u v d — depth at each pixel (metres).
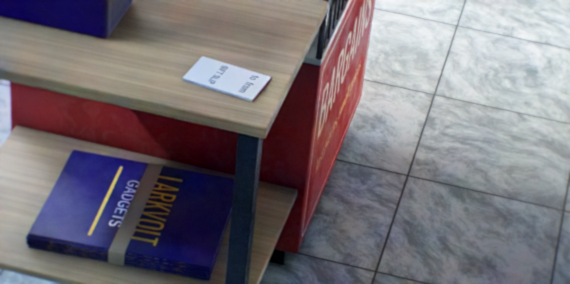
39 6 2.288
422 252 2.919
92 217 2.525
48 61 2.226
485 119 3.330
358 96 3.185
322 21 2.484
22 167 2.668
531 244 2.972
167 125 2.688
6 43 2.256
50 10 2.288
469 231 2.988
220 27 2.354
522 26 3.690
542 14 3.749
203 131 2.675
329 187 3.065
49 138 2.749
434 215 3.021
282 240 2.772
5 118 3.158
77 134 2.753
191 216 2.552
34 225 2.493
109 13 2.276
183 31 2.333
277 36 2.348
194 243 2.493
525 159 3.215
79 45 2.271
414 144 3.222
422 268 2.878
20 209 2.569
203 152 2.702
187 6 2.398
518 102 3.400
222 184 2.636
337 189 3.062
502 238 2.979
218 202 2.592
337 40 2.666
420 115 3.318
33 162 2.684
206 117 2.154
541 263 2.926
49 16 2.295
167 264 2.455
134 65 2.239
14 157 2.691
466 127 3.296
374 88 3.392
